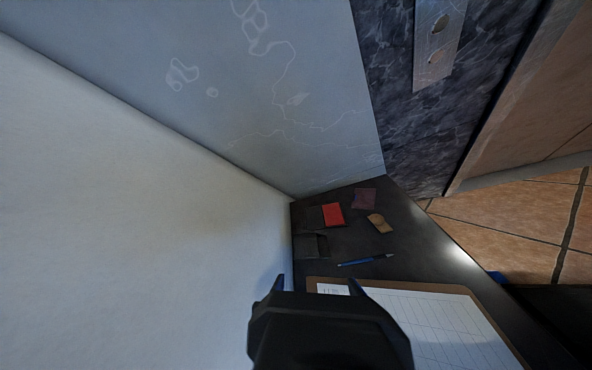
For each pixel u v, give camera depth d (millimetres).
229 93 263
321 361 70
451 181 735
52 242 140
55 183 159
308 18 188
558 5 232
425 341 212
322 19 189
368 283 291
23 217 135
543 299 457
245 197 403
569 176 687
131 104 272
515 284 552
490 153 689
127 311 153
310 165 457
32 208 141
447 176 706
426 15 241
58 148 174
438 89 348
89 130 206
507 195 758
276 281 161
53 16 178
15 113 162
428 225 303
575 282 518
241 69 232
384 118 410
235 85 252
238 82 248
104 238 167
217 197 326
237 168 444
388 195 393
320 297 117
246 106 285
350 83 257
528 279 571
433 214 877
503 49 287
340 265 337
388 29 255
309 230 454
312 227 455
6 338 106
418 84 334
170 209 237
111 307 147
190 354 173
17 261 123
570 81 419
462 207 824
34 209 141
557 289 455
